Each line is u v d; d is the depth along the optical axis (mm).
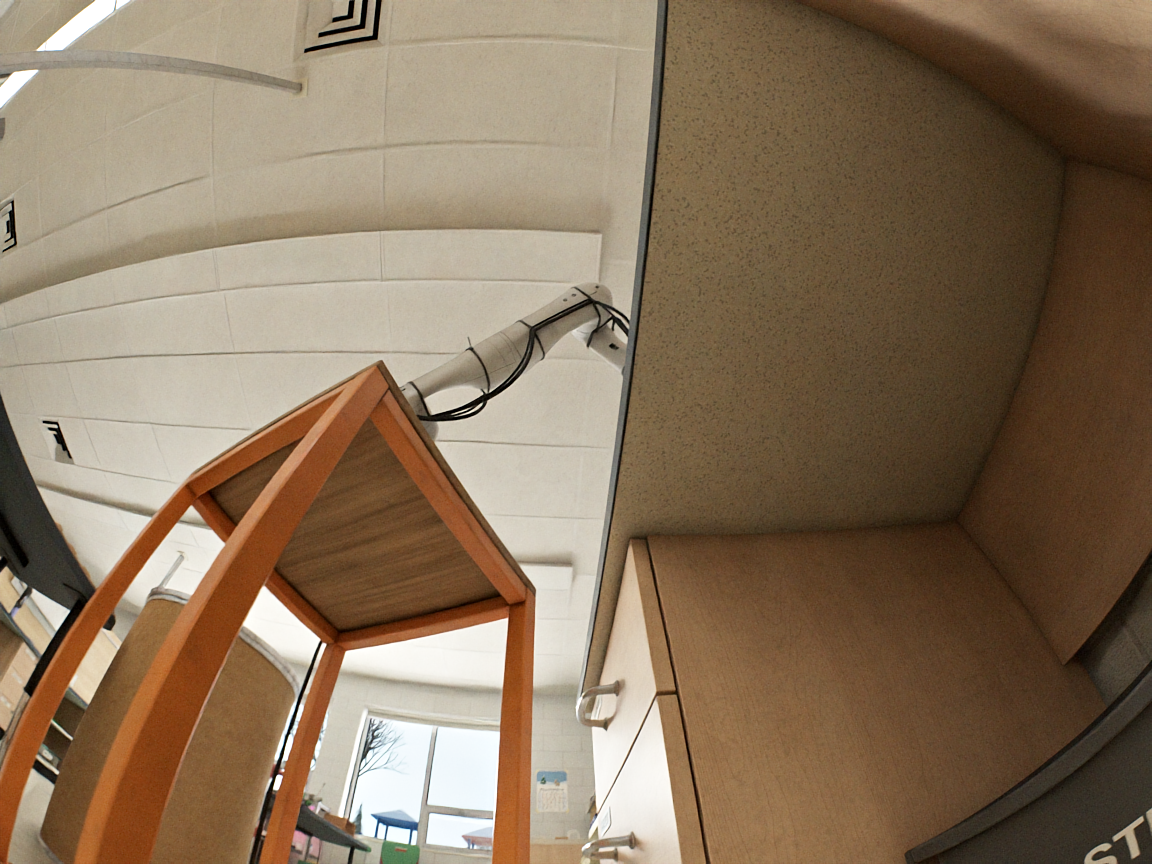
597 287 897
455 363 791
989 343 399
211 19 1492
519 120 2087
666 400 430
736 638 387
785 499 495
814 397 431
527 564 3555
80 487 3239
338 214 2276
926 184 319
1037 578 361
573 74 1966
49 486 3249
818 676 343
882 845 190
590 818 3189
